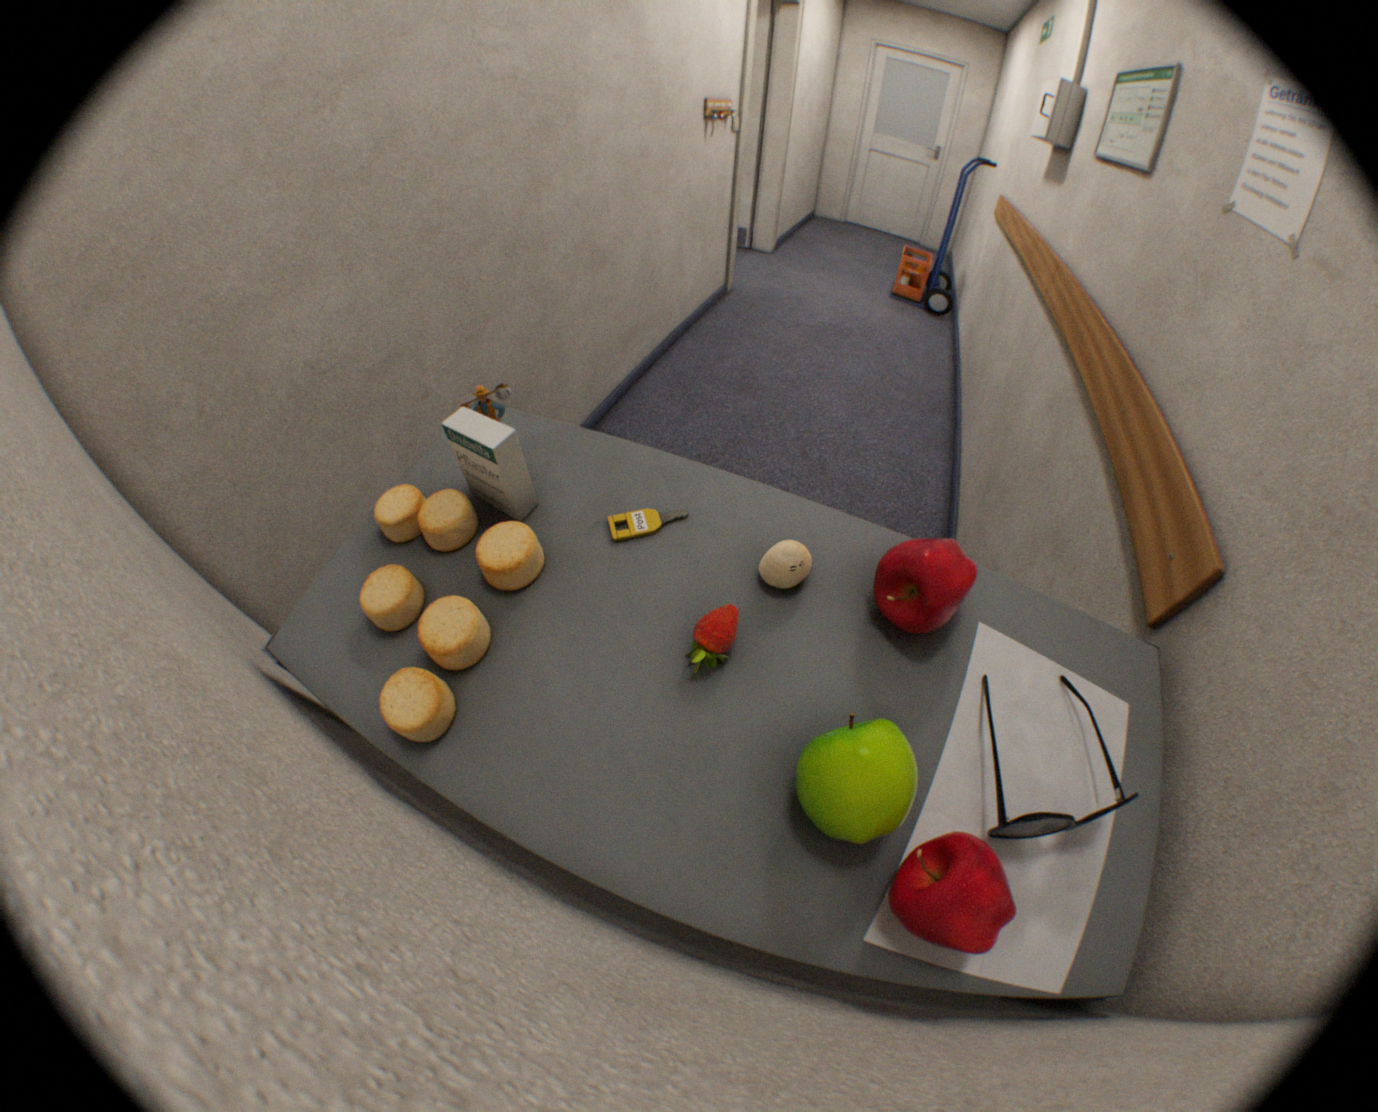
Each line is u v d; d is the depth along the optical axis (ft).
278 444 2.104
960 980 0.759
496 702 1.138
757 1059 0.378
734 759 1.093
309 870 0.337
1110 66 1.340
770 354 7.058
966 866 0.731
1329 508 0.528
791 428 6.049
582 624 1.273
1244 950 0.345
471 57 1.662
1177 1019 0.395
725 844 0.980
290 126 1.057
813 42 5.982
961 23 5.195
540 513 1.476
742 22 3.743
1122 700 1.164
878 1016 0.687
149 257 0.794
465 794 1.001
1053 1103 0.204
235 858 0.241
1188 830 0.830
